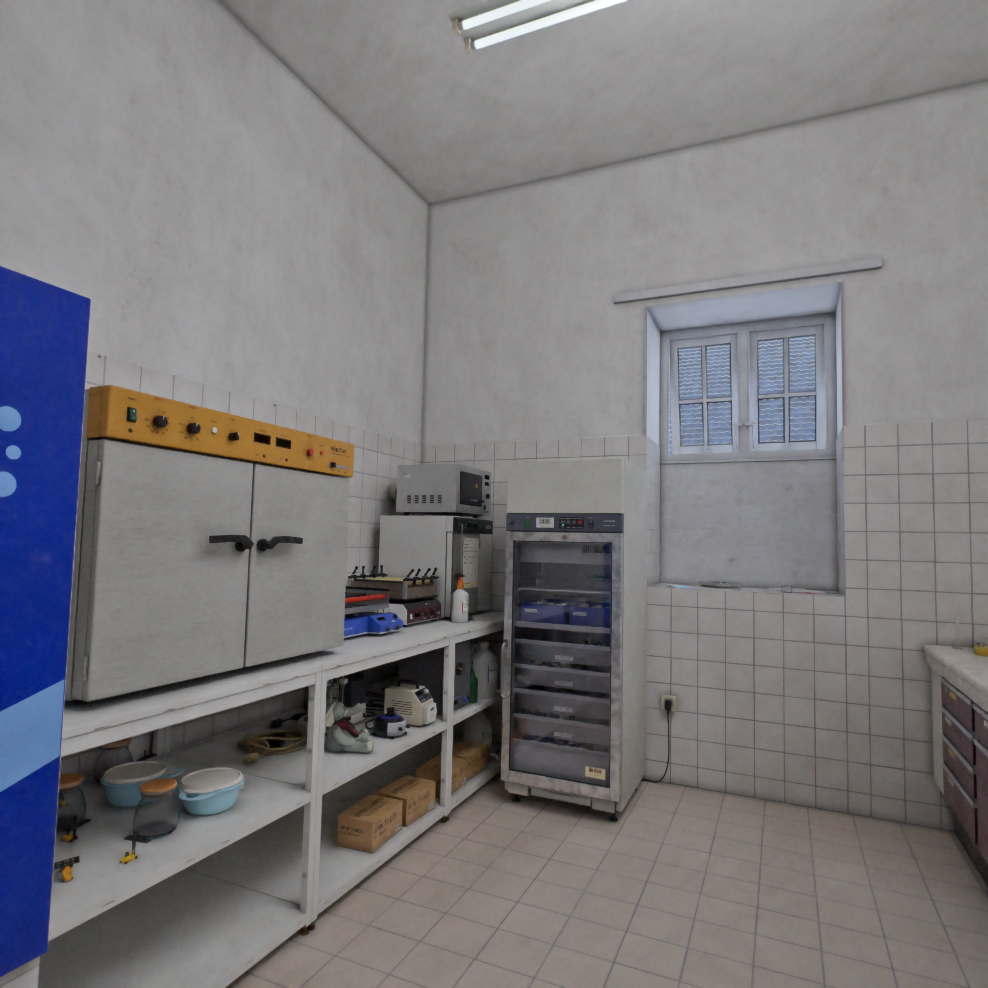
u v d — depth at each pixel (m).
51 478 1.354
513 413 4.292
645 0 2.885
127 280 2.518
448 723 3.158
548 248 4.273
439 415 4.524
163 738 2.584
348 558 3.773
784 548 4.013
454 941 2.200
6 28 2.130
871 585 3.371
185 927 2.115
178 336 2.730
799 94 3.458
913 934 2.300
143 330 2.580
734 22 2.995
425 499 3.798
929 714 3.228
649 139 3.870
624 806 3.201
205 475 1.936
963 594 3.206
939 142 3.394
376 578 3.674
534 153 4.035
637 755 3.493
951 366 3.302
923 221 3.399
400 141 3.945
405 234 4.387
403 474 3.872
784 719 3.494
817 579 3.926
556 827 3.103
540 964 2.090
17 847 1.289
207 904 2.250
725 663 3.636
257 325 3.142
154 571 1.777
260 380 3.157
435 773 3.240
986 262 3.272
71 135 2.323
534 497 3.393
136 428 1.716
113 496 1.670
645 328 3.951
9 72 2.138
